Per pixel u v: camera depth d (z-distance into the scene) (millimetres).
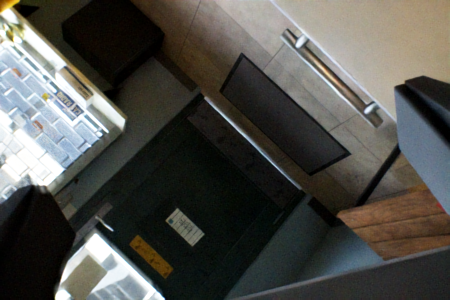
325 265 2498
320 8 382
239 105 2691
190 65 2762
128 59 2563
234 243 2738
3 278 62
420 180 1699
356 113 2020
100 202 2574
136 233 2583
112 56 2542
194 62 2700
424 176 71
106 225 2489
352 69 408
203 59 2602
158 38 2651
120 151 2640
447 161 60
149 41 2629
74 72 2401
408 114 71
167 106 2796
